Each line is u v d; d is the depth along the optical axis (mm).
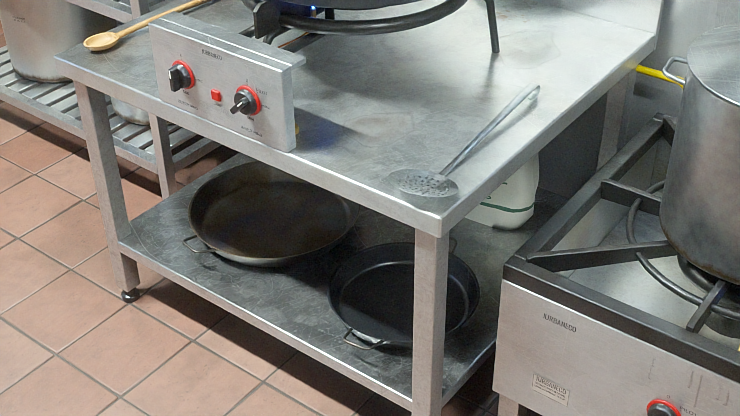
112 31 1963
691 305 1722
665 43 1967
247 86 1559
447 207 1456
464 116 1675
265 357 2079
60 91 2714
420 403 1717
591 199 1709
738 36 1473
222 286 1992
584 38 1917
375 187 1501
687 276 1604
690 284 1768
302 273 2024
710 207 1449
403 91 1749
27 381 2028
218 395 1991
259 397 1986
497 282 1995
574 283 1514
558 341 1563
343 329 1884
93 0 2238
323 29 1648
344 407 1961
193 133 2527
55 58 1877
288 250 2084
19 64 2746
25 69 2742
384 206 1497
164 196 2449
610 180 1725
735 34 1484
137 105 1781
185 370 2051
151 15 2024
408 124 1655
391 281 1997
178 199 2246
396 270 2026
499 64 1831
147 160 2421
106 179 2026
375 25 1643
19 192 2593
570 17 1997
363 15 2014
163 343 2116
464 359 1814
